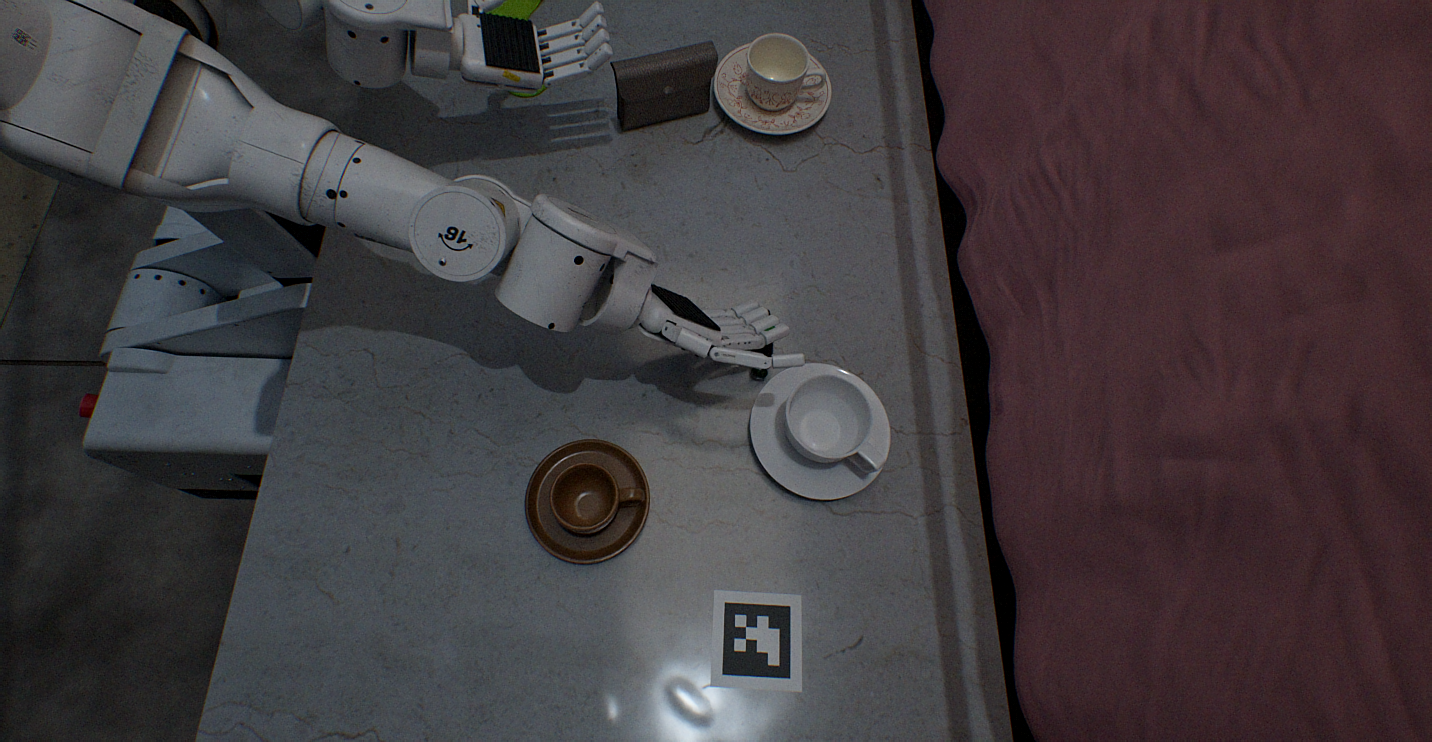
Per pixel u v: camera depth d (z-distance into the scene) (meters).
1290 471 0.406
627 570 0.718
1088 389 0.603
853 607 0.716
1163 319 0.522
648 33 0.998
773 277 0.858
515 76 0.776
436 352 0.797
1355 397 0.366
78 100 0.497
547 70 0.810
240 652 0.670
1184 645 0.483
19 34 0.471
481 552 0.717
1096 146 0.612
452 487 0.740
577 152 0.912
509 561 0.715
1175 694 0.485
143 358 1.149
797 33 1.013
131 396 1.145
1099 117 0.604
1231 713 0.438
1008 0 0.790
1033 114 0.742
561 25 0.817
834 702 0.682
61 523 1.422
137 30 0.510
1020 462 0.709
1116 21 0.599
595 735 0.660
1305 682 0.390
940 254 0.884
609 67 0.970
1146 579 0.533
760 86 0.901
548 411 0.777
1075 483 0.610
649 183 0.900
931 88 1.383
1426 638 0.332
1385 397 0.351
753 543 0.735
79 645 1.341
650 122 0.929
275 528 0.714
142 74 0.514
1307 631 0.394
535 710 0.665
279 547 0.708
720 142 0.931
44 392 1.522
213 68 0.552
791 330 0.832
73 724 1.291
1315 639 0.388
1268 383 0.421
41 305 1.597
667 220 0.881
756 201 0.899
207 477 1.274
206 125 0.547
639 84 0.855
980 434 1.149
